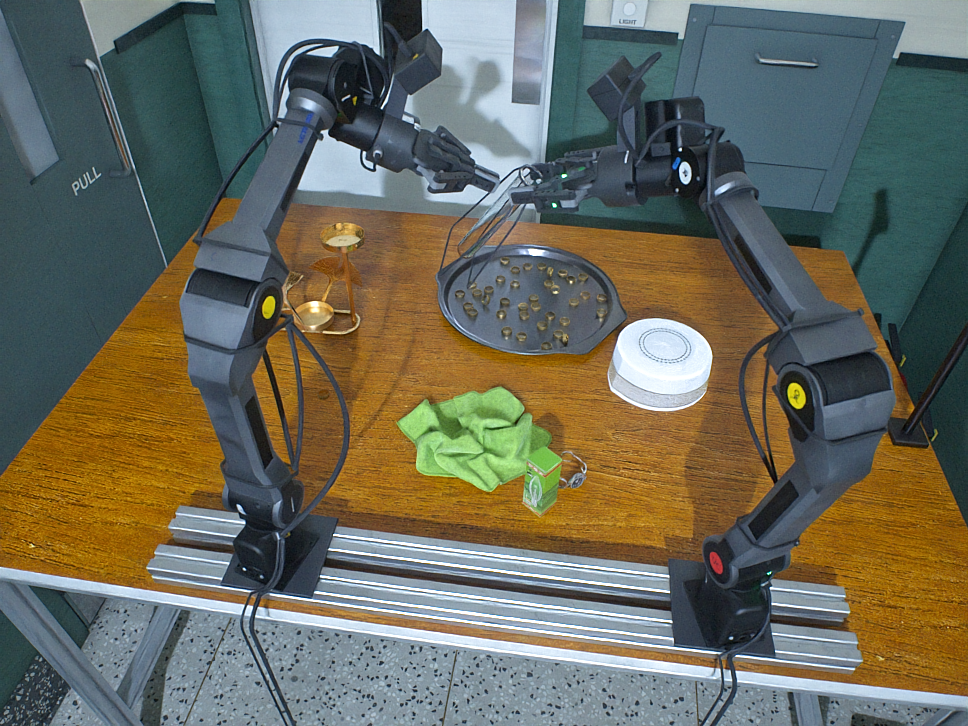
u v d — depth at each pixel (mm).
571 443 1181
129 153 1738
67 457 1137
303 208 1739
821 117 1787
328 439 1178
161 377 1282
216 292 696
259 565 892
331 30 1924
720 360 1344
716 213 700
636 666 921
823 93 1746
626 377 1237
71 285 1587
